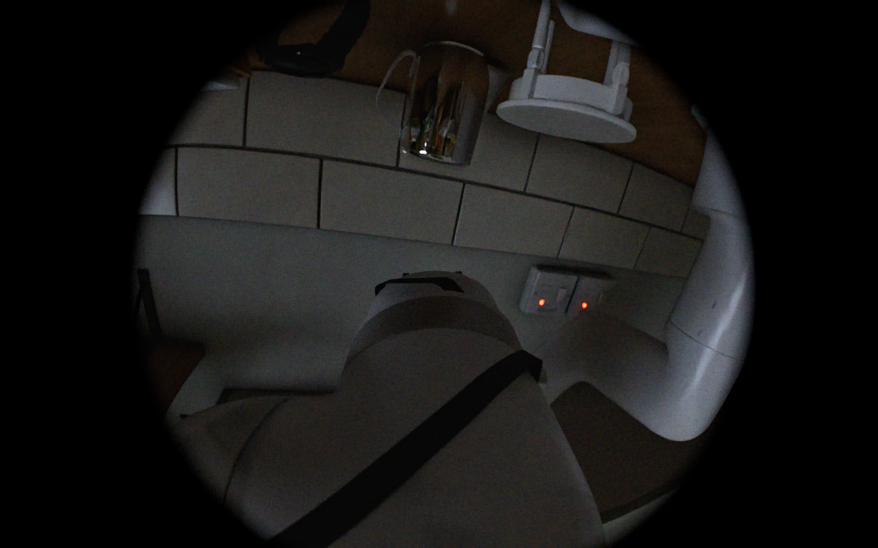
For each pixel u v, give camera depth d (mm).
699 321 189
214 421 57
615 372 249
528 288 493
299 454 51
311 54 123
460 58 179
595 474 436
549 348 291
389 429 56
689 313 198
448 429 54
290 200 355
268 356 453
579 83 101
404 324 89
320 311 440
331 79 306
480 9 132
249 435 54
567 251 485
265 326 430
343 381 84
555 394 295
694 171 366
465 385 66
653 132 266
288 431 56
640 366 234
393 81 301
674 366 207
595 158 422
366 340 93
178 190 313
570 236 473
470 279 153
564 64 178
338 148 342
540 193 428
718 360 177
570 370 284
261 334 434
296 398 73
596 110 100
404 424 57
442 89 186
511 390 68
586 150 414
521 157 398
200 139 296
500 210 426
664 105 189
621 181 449
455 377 68
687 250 556
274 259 390
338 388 84
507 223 437
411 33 176
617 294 570
